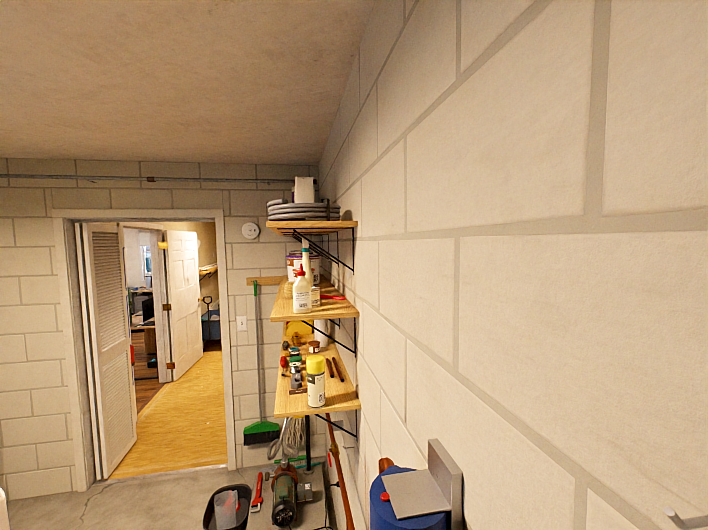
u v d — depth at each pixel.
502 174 0.342
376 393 0.916
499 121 0.344
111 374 2.581
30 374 2.248
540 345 0.296
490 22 0.352
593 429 0.246
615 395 0.228
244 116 1.516
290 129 1.701
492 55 0.354
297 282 1.093
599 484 0.244
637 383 0.213
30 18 0.842
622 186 0.218
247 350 2.511
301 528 1.907
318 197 2.526
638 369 0.212
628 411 0.219
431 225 0.520
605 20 0.228
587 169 0.245
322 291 1.591
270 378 2.562
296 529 1.901
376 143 0.828
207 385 4.093
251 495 2.290
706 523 0.159
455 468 0.451
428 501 0.457
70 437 2.325
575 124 0.254
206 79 1.170
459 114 0.424
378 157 0.817
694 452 0.184
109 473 2.493
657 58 0.195
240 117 1.527
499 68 0.342
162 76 1.143
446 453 0.484
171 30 0.899
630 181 0.213
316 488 2.215
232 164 2.390
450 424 0.476
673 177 0.189
